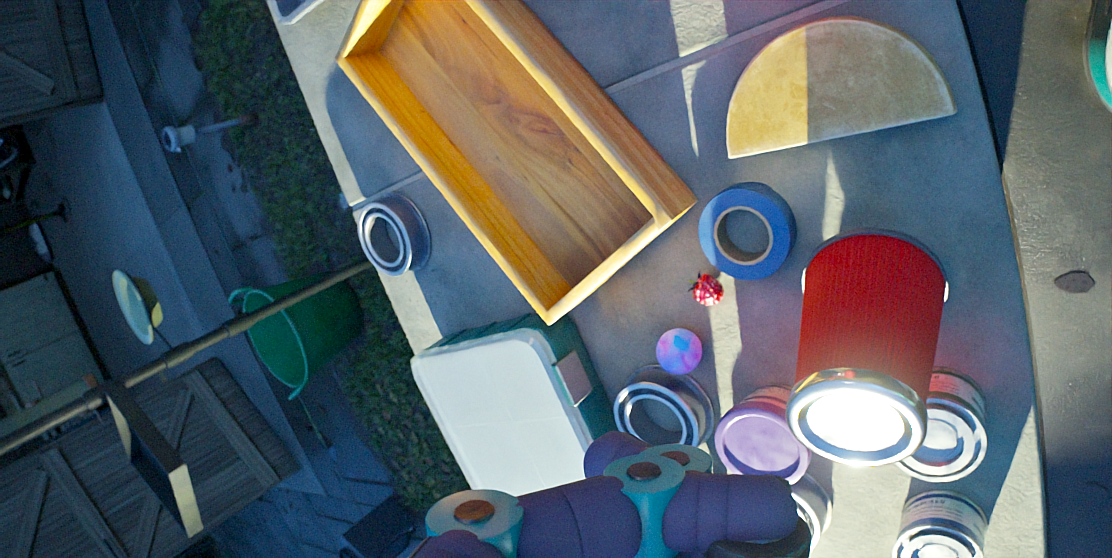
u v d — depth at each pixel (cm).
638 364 53.5
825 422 30.8
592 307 53.9
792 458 42.3
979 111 31.5
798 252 41.5
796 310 43.2
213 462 291.8
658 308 50.0
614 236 48.4
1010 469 38.0
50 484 244.3
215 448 296.4
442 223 60.4
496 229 51.3
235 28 200.1
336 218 208.4
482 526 8.6
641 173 41.1
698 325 48.5
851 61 32.2
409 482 254.1
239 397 319.1
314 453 301.0
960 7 88.8
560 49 44.1
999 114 91.5
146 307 108.9
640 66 42.5
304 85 64.4
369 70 52.6
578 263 51.4
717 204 41.5
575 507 9.2
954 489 41.0
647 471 9.9
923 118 31.2
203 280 298.6
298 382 213.1
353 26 49.4
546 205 50.9
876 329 29.6
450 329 66.2
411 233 60.2
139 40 248.1
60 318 505.7
